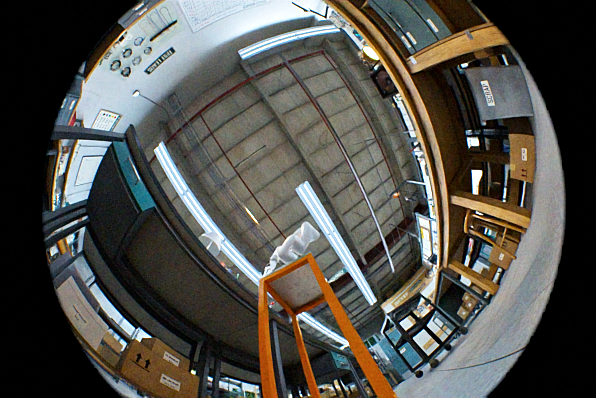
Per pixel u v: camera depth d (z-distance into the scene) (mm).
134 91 943
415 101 699
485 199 575
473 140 1769
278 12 1277
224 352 882
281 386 398
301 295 757
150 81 1090
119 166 326
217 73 2253
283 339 952
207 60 1685
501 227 604
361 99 3404
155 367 157
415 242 5041
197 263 628
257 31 1620
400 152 4155
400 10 239
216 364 600
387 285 5555
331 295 433
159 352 243
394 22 350
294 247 1007
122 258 479
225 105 2807
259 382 1197
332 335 4379
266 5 1003
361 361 210
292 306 765
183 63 1339
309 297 774
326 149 3616
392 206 4527
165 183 2835
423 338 2433
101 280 425
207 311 743
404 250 5252
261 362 279
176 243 613
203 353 668
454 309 1352
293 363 1123
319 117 3384
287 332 883
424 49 373
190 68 1576
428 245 2517
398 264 5290
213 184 3187
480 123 1365
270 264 1229
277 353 607
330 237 3215
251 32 1578
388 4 245
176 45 875
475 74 240
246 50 1696
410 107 733
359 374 1424
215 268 694
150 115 1756
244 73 2636
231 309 776
